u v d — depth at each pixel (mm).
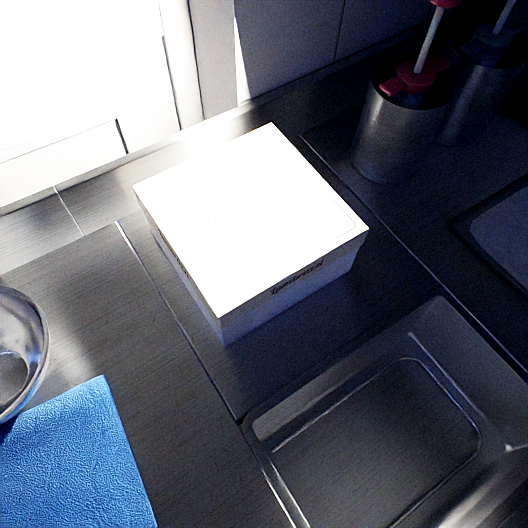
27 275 613
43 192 560
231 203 550
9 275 612
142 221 662
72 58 594
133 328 577
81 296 598
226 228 531
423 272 630
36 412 509
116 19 589
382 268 631
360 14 658
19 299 512
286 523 473
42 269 618
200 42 659
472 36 705
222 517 474
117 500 474
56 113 651
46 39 559
